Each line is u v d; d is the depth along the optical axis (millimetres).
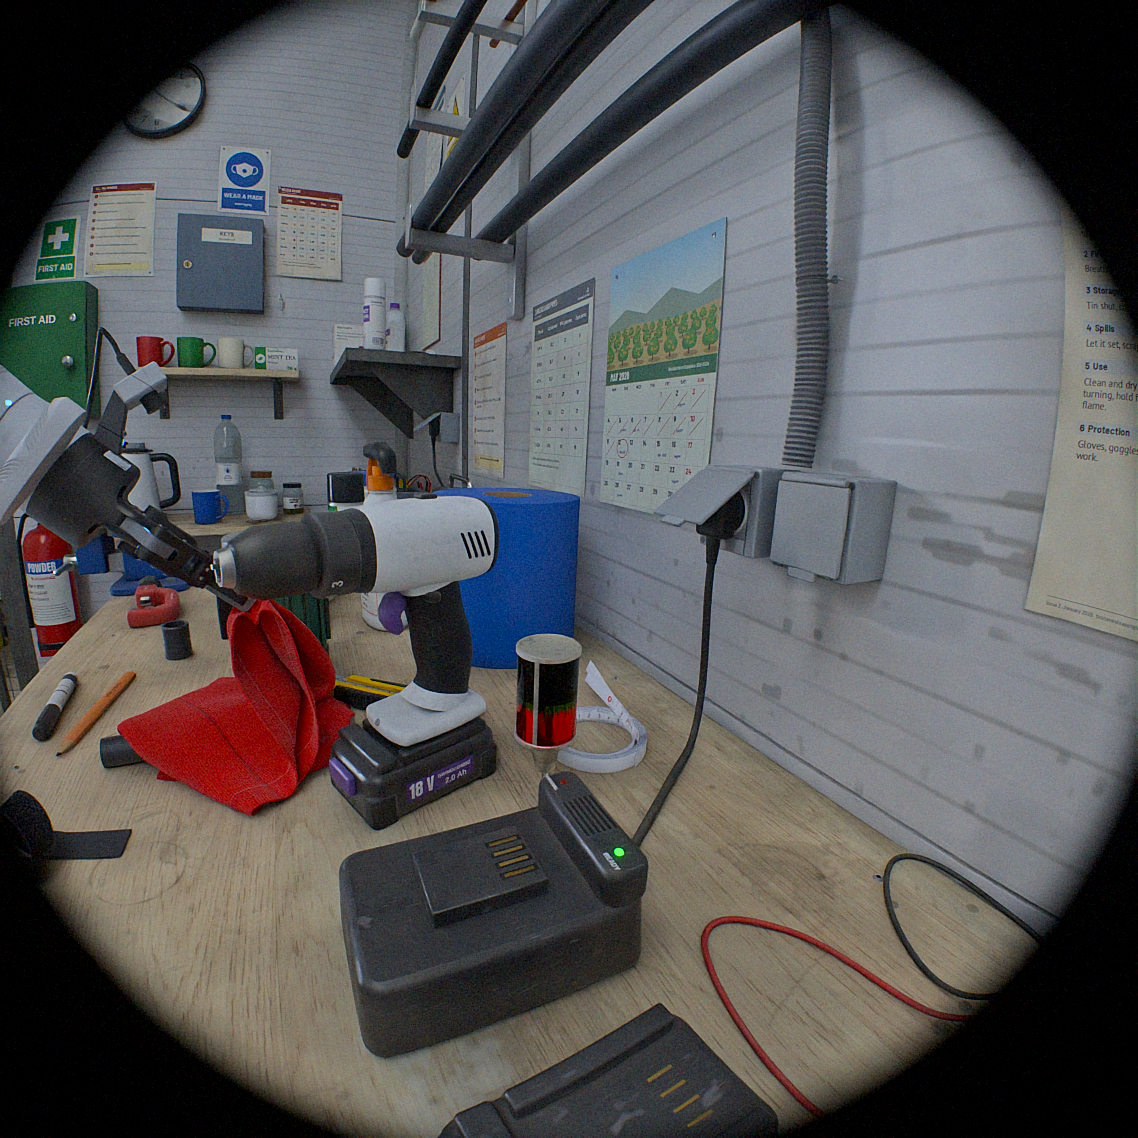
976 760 316
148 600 766
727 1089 172
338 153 1661
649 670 650
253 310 1614
